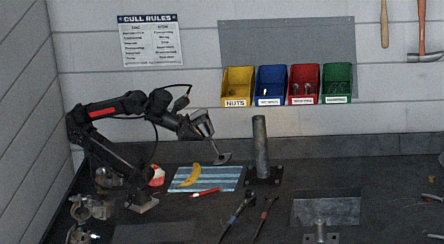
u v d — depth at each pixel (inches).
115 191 161.11
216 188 159.56
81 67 162.61
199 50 161.97
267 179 162.40
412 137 167.62
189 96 164.79
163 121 150.52
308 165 166.57
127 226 152.10
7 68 142.61
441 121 167.29
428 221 151.29
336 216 161.92
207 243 147.82
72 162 168.27
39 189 153.25
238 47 161.83
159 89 149.46
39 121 154.05
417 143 168.03
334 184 161.16
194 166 164.92
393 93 165.32
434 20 160.93
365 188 159.87
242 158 168.37
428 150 168.54
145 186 154.57
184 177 163.89
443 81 164.73
